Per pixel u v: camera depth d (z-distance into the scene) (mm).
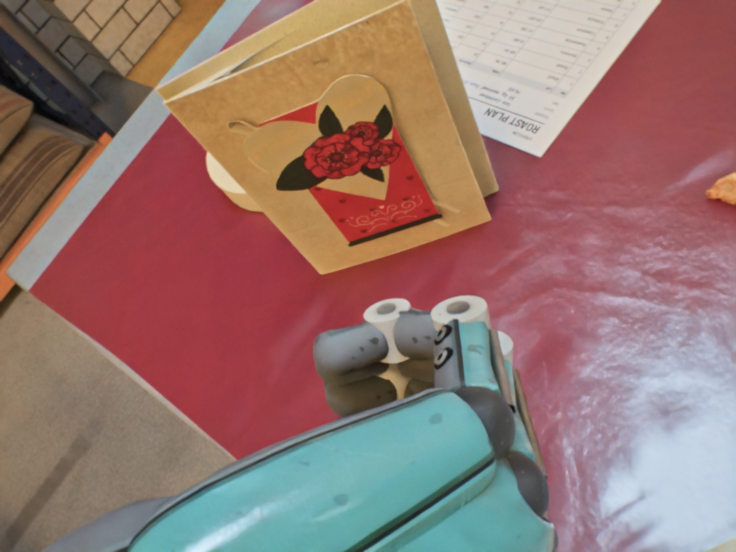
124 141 573
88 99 2267
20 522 1525
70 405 1643
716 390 296
